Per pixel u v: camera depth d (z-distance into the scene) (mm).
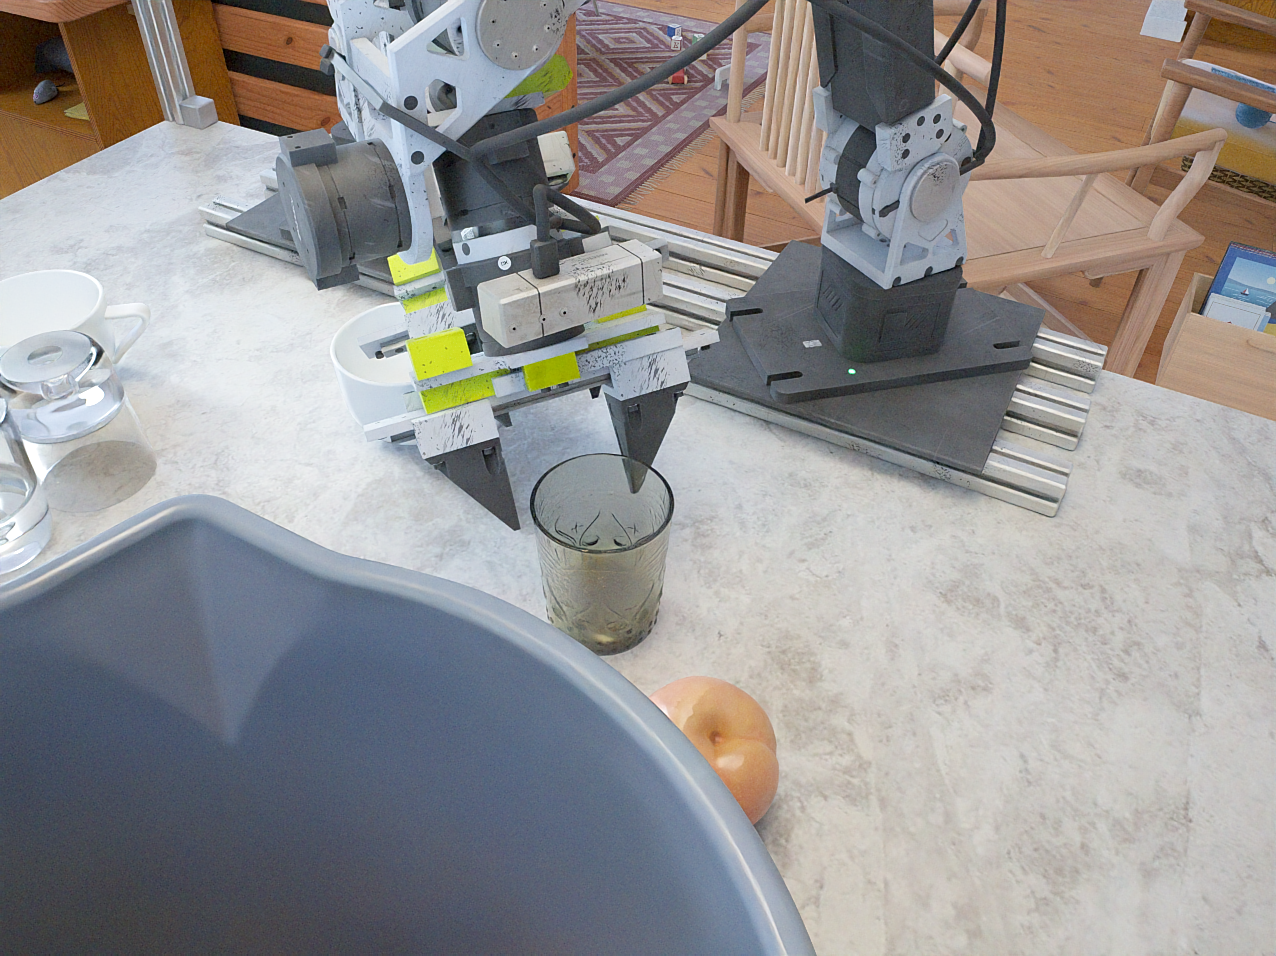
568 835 293
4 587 273
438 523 681
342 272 511
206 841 345
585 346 534
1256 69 3885
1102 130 3368
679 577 651
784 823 526
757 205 2885
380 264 855
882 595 644
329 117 2143
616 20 4009
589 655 262
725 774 472
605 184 2945
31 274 763
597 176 2982
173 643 304
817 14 610
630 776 253
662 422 578
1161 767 555
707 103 3408
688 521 689
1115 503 713
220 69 2146
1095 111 3489
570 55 2648
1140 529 694
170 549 299
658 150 3124
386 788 332
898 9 558
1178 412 793
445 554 660
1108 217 1997
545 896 323
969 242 1901
